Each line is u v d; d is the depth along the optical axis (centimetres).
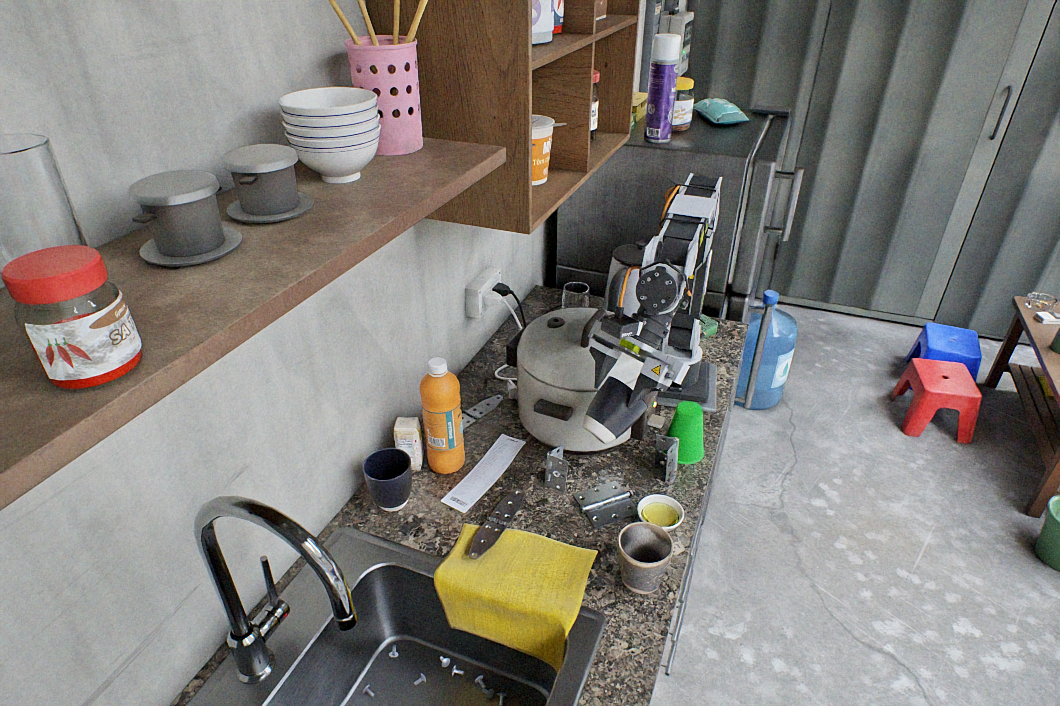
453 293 144.6
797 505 235.1
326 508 115.8
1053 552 209.6
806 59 294.1
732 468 250.9
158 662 86.6
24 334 52.8
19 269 42.8
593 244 183.0
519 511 119.3
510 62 94.1
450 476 126.8
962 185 297.7
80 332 43.8
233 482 92.7
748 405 194.9
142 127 69.1
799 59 296.1
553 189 122.0
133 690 83.7
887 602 201.6
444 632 113.2
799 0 285.0
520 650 105.3
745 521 228.8
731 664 184.9
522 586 105.2
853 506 234.6
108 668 79.3
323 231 70.2
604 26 125.9
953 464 252.7
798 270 344.3
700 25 303.9
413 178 84.6
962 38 270.8
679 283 102.6
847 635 192.3
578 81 121.9
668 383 105.4
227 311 55.8
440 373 116.7
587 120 125.0
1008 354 284.1
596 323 113.6
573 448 128.0
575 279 190.9
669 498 117.9
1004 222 298.7
